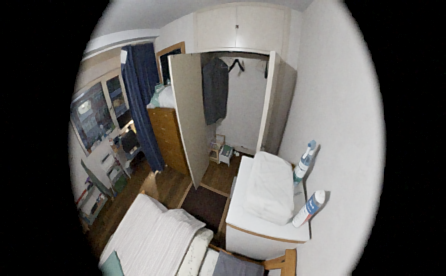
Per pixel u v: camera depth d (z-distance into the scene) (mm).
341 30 197
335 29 240
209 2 789
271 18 779
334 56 304
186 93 1186
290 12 663
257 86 1787
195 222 1047
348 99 242
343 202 223
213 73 1592
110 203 1283
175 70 917
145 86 1406
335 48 282
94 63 699
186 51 1302
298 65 891
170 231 803
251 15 834
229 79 1904
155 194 1721
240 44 1052
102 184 1248
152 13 658
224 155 2219
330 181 337
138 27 781
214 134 2603
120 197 1467
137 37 868
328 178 357
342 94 282
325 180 379
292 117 1054
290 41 838
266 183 451
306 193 546
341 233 184
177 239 761
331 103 378
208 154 2318
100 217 971
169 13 821
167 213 948
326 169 386
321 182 411
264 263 739
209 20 986
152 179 1949
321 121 481
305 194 555
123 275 372
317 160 488
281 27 789
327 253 215
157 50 1400
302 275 298
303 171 480
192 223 988
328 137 400
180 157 1775
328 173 364
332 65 336
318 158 480
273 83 772
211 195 1832
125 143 1525
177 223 879
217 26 1008
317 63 502
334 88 343
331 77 360
